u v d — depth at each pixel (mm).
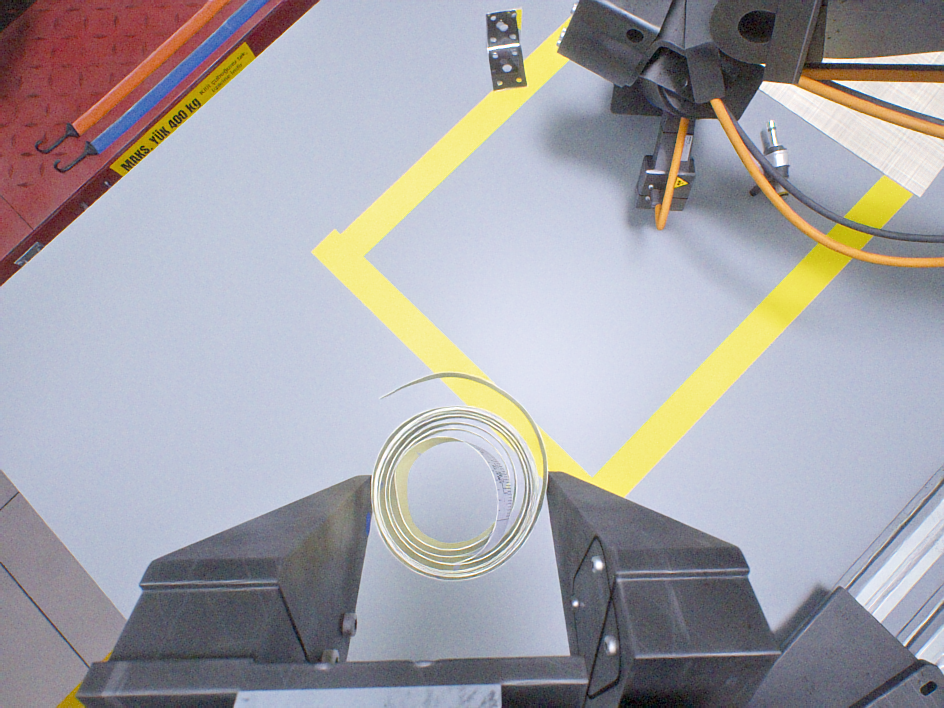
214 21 909
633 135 552
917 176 536
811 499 500
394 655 493
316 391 527
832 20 292
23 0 925
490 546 178
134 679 86
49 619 1274
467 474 512
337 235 547
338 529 145
